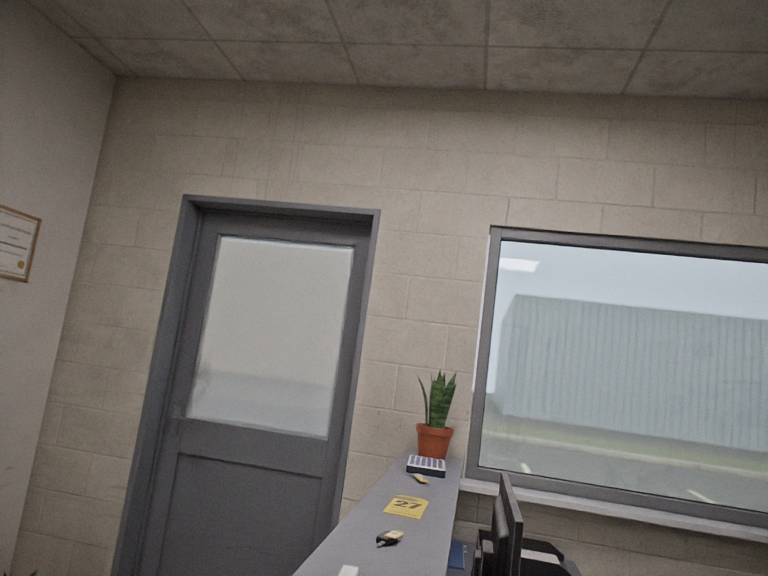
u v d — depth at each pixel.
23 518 2.584
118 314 2.675
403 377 2.394
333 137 2.638
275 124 2.701
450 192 2.495
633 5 1.865
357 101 2.647
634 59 2.164
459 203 2.480
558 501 2.117
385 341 2.433
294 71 2.606
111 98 2.889
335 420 2.571
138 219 2.743
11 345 2.432
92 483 2.555
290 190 2.630
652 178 2.355
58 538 2.539
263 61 2.552
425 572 0.939
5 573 2.287
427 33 2.173
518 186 2.447
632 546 2.138
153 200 2.746
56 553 2.528
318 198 2.599
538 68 2.313
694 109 2.373
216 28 2.333
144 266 2.694
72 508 2.551
